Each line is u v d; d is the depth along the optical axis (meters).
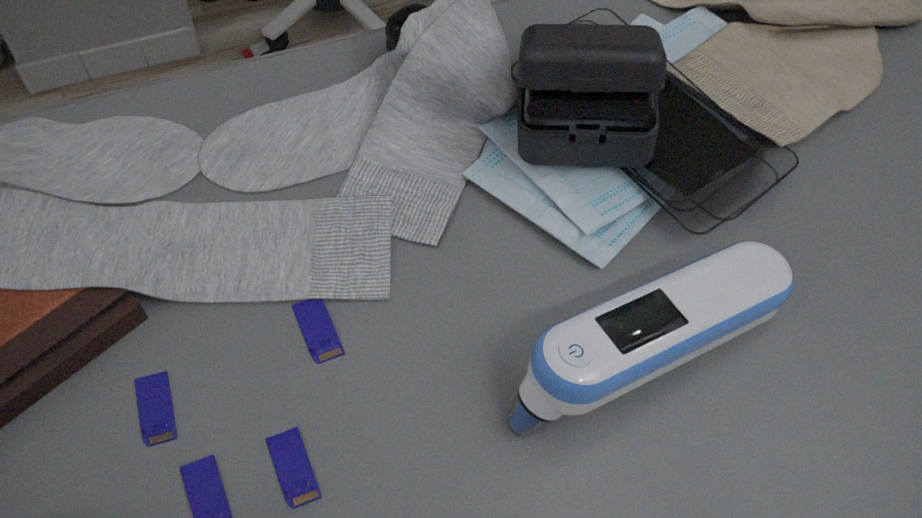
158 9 1.662
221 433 0.427
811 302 0.467
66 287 0.452
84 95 1.711
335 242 0.484
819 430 0.428
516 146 0.511
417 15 0.518
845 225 0.495
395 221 0.493
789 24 0.560
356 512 0.406
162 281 0.466
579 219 0.482
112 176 0.507
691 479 0.415
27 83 1.687
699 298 0.422
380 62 0.539
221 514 0.404
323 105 0.540
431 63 0.510
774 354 0.451
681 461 0.420
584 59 0.444
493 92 0.506
